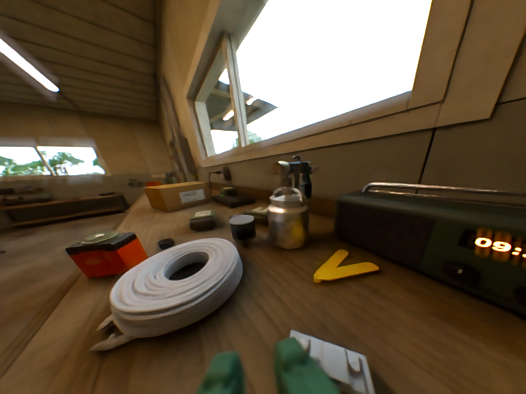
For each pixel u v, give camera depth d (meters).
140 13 1.216
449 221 0.168
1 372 0.135
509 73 0.196
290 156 0.548
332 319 0.162
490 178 0.231
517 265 0.138
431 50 0.231
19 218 2.713
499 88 0.201
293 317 0.167
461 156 0.246
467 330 0.144
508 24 0.184
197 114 1.347
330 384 0.060
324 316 0.166
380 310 0.169
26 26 1.263
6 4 1.100
